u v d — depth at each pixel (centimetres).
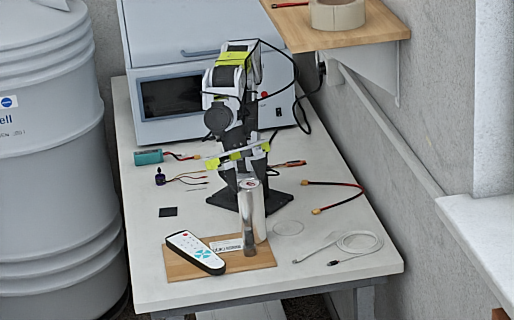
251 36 275.6
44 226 295.4
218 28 277.2
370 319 226.1
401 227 224.1
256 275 217.4
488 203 170.7
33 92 279.3
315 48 192.8
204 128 282.0
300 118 293.2
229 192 246.3
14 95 277.2
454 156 179.3
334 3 204.2
